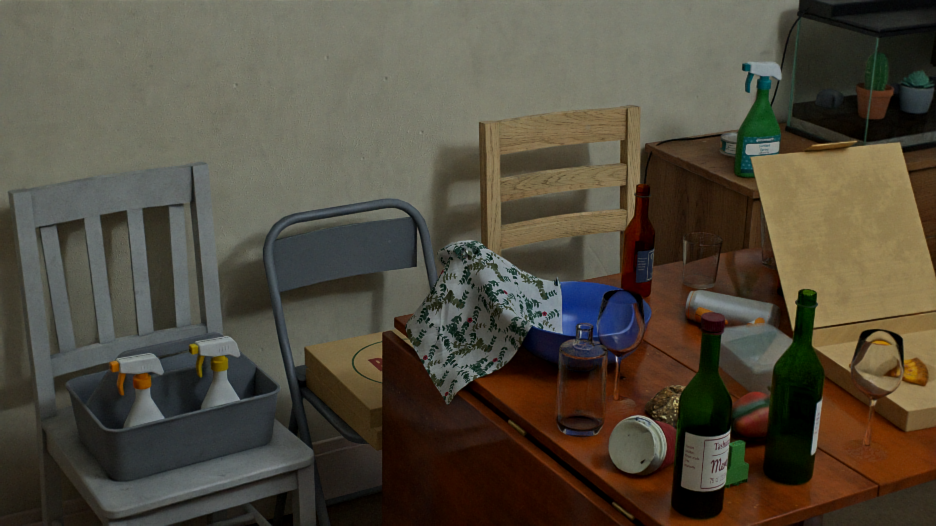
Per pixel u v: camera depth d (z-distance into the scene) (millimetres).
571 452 2286
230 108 3123
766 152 3414
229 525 3087
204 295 3103
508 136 3312
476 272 2620
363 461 3575
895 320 2724
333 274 3263
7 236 2973
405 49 3285
